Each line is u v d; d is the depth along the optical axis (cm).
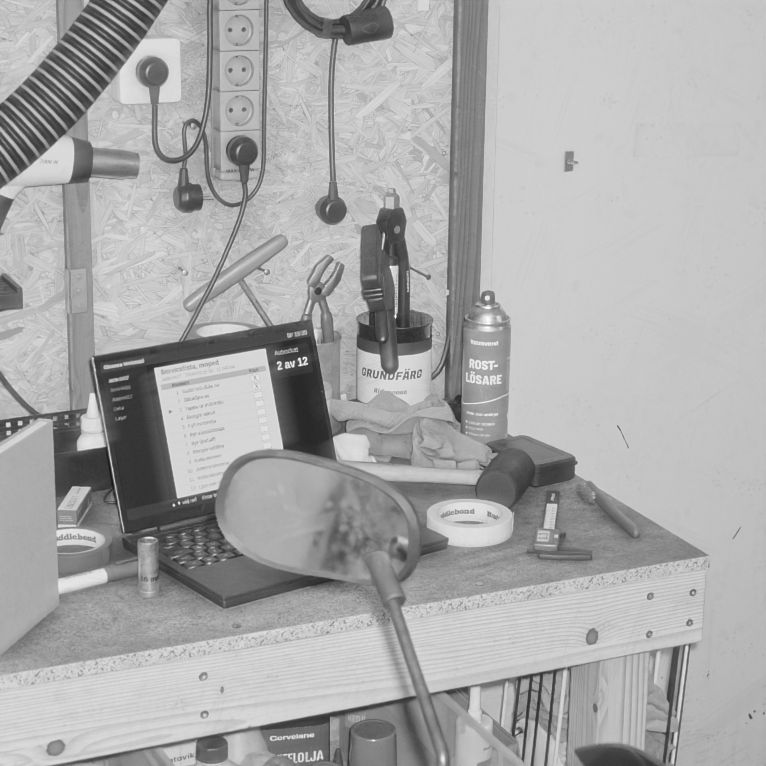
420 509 233.4
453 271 273.4
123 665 191.4
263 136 255.0
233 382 227.9
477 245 273.9
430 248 272.4
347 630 202.0
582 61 289.7
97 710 191.9
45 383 253.2
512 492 230.9
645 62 294.4
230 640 195.9
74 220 247.2
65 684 189.6
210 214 256.7
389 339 251.8
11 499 189.7
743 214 310.0
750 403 321.0
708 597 328.4
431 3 262.2
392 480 239.6
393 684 206.3
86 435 239.1
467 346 249.6
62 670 188.7
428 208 270.5
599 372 306.3
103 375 217.8
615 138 295.8
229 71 249.9
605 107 293.6
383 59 261.4
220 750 232.9
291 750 256.2
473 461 244.5
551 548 218.8
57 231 248.3
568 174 293.9
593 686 225.6
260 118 256.1
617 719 226.7
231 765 234.8
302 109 258.3
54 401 254.4
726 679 335.1
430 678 208.2
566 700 255.5
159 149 244.9
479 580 211.6
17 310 248.9
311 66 257.2
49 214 247.2
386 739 244.4
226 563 210.9
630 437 312.3
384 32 253.0
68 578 206.1
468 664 209.8
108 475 238.1
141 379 220.6
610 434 310.4
